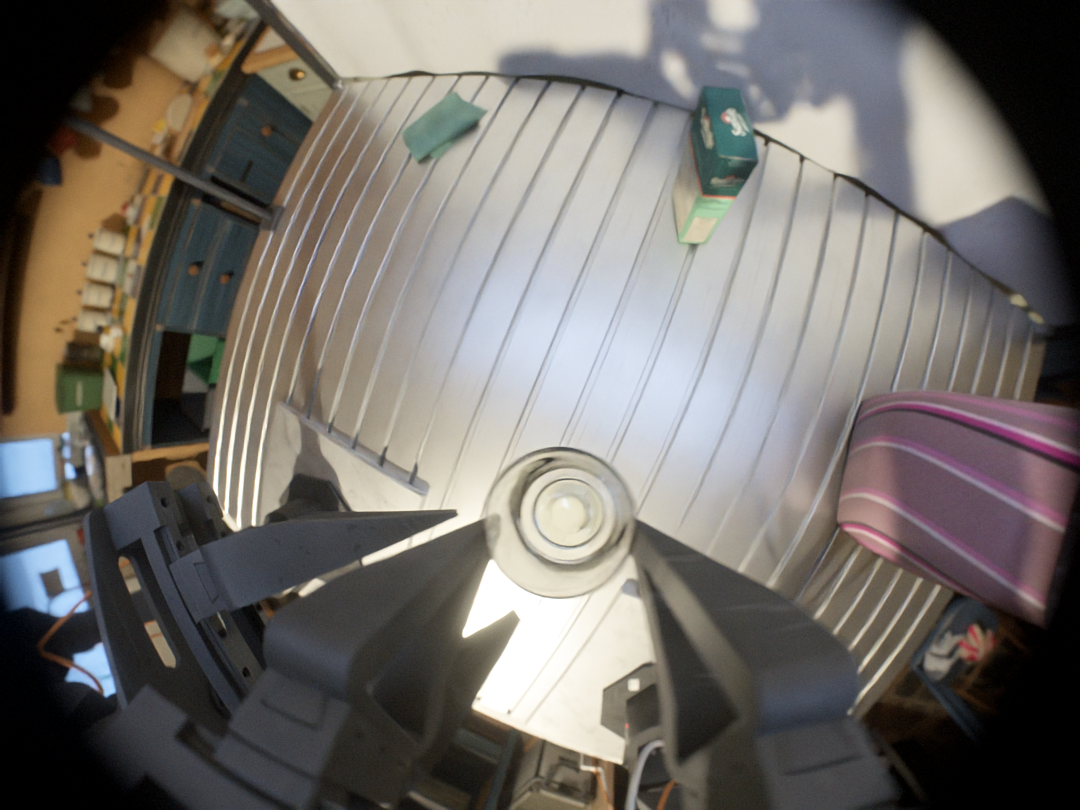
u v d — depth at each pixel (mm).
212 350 1329
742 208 347
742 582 57
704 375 375
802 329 350
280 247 510
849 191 303
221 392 569
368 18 307
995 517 114
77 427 804
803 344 343
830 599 343
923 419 192
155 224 658
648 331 387
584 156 386
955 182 192
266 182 968
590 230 393
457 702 79
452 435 447
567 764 1133
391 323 462
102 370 817
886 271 308
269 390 526
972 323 265
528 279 414
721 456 376
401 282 452
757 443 365
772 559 364
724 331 366
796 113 264
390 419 466
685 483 387
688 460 385
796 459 360
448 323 439
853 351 325
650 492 397
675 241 371
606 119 385
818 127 261
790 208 340
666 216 371
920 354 296
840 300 325
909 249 287
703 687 57
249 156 839
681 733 52
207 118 614
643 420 394
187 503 82
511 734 1403
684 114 349
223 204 873
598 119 376
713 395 374
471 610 88
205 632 61
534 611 439
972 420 146
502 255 419
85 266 673
